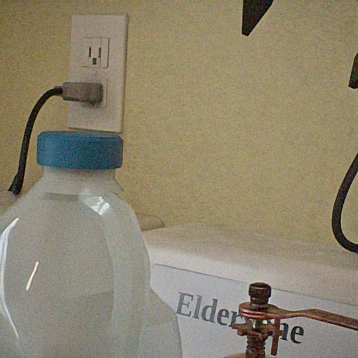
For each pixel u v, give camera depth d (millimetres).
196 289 569
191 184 772
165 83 782
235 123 741
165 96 783
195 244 584
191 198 773
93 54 822
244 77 733
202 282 567
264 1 168
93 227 432
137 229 414
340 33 678
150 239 603
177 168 780
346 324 364
